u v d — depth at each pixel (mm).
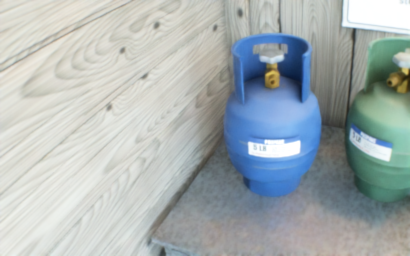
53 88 503
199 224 780
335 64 936
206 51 913
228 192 852
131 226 742
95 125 598
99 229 648
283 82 753
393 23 806
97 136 607
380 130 663
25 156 476
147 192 777
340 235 715
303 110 707
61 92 518
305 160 745
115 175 668
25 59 449
